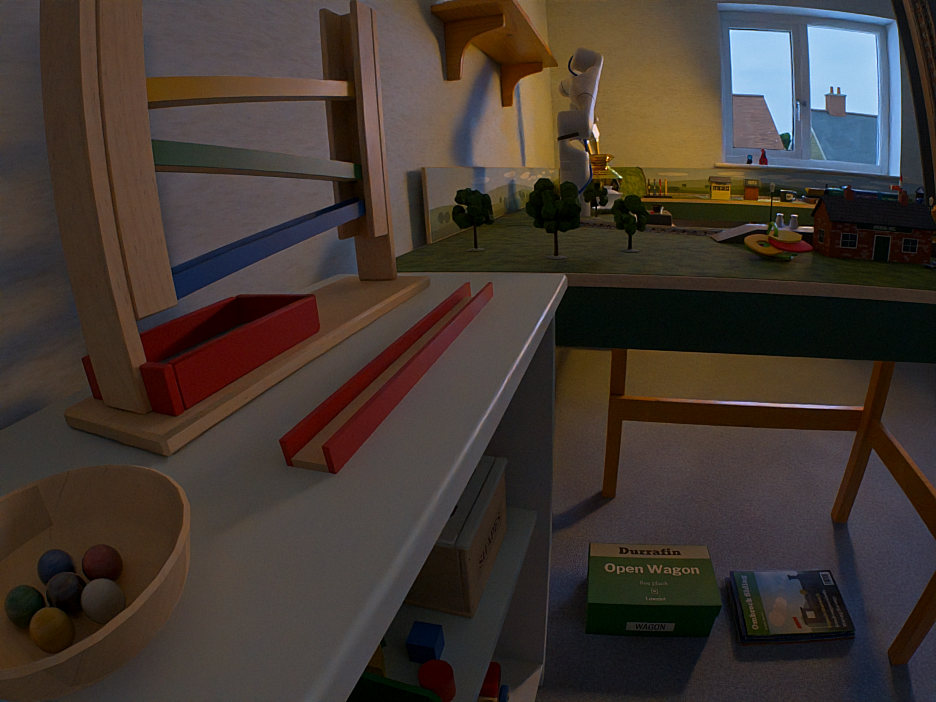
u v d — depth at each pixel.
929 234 0.652
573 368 2.497
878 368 1.041
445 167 1.090
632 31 2.527
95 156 0.212
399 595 0.166
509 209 1.705
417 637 0.472
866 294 0.541
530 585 0.784
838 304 0.559
